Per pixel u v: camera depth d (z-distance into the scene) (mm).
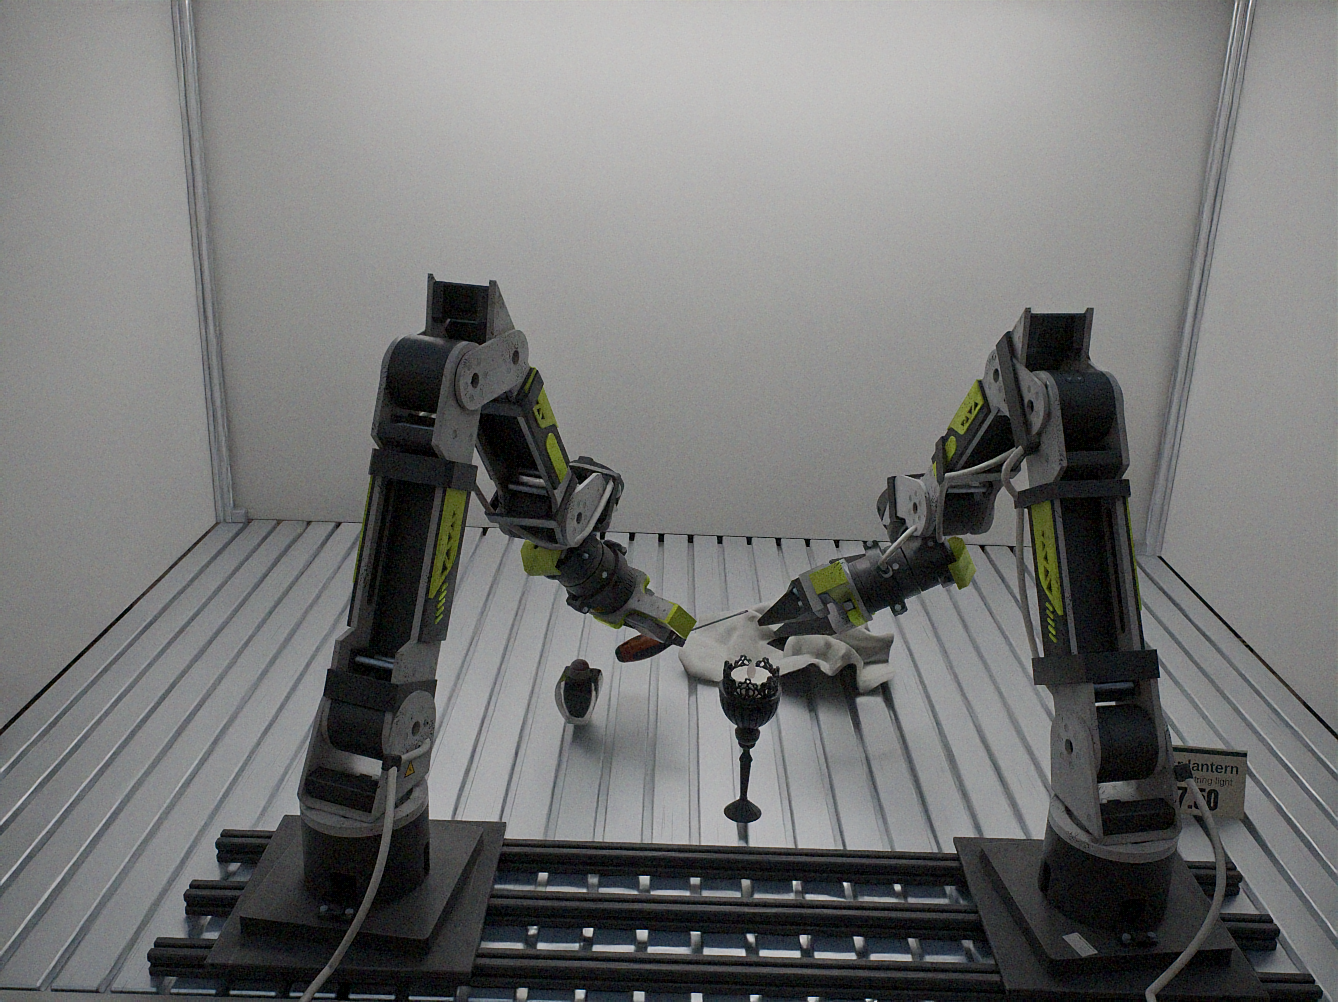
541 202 1652
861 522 1797
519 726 1259
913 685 1378
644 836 1107
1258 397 1510
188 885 998
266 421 1749
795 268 1680
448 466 918
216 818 1108
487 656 1406
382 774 898
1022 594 986
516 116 1617
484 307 956
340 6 1574
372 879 842
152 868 1017
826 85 1604
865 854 1039
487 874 983
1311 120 1407
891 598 1244
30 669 1268
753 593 1610
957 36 1585
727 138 1625
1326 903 1033
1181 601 1635
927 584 1246
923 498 1188
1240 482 1550
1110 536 989
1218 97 1607
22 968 901
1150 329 1706
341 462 1768
